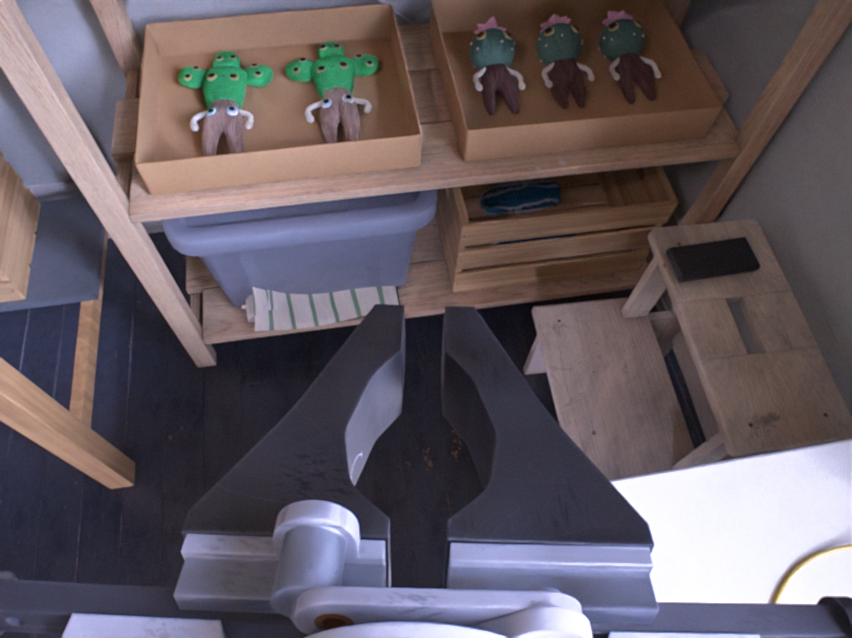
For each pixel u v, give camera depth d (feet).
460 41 3.835
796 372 3.076
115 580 3.932
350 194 3.274
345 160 3.203
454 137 3.453
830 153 3.165
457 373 0.552
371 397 0.541
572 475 0.452
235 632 0.400
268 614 0.395
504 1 3.748
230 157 3.052
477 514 0.426
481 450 0.533
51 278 4.041
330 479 0.446
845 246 3.151
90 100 4.123
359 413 0.514
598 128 3.303
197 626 0.386
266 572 0.399
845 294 3.192
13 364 4.623
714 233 3.480
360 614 0.344
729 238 3.467
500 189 4.856
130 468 4.192
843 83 3.019
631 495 1.870
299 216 3.583
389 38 3.827
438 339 4.841
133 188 3.211
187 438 4.396
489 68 3.553
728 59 3.871
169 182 3.127
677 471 1.911
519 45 3.836
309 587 0.348
